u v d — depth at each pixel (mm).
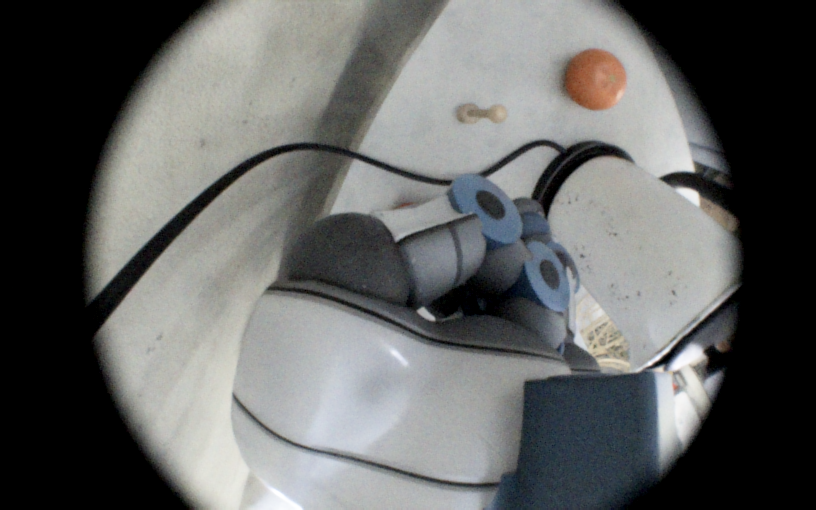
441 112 186
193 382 152
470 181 52
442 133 200
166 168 63
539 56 137
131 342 64
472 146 206
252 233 206
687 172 115
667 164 171
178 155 67
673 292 78
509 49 138
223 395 261
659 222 95
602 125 167
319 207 483
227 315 212
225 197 128
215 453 250
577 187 171
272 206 227
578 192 169
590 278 161
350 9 109
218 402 241
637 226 110
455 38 138
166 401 102
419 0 188
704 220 70
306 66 125
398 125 197
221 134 91
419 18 244
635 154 177
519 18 116
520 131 190
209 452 217
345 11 107
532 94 163
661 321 84
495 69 153
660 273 89
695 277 66
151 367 84
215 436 243
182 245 99
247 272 234
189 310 127
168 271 91
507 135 194
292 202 289
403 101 181
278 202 239
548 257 53
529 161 209
